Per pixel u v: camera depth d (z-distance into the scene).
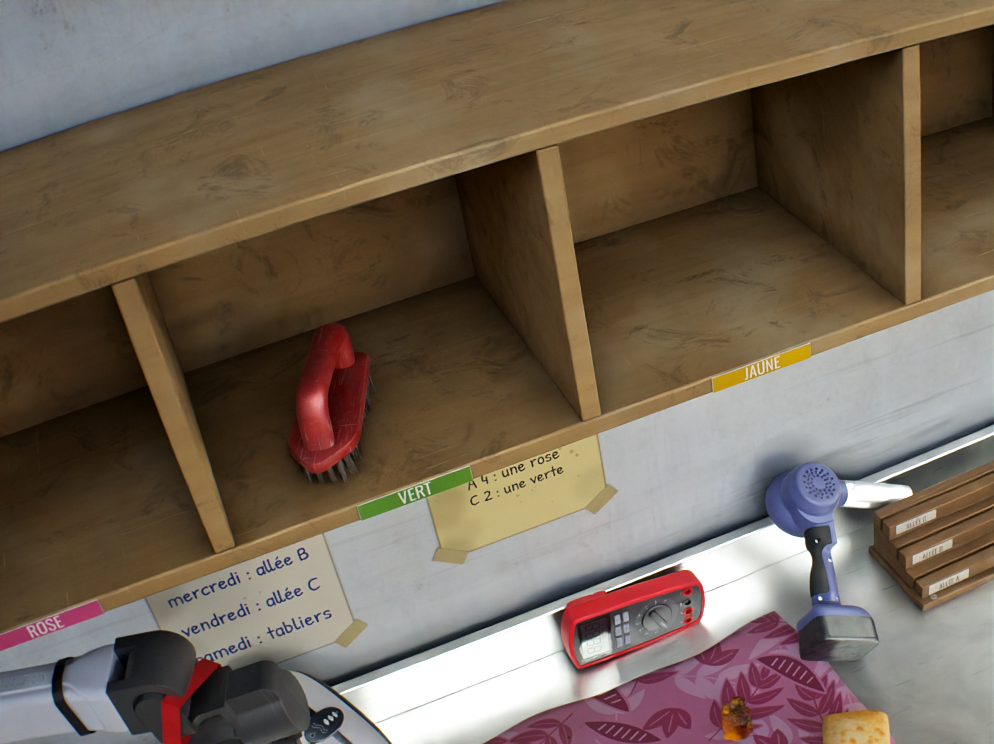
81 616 1.032
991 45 1.521
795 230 1.395
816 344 1.236
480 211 1.256
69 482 1.159
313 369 1.115
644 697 1.603
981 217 1.384
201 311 1.262
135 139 1.075
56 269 0.903
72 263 0.908
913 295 1.260
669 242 1.398
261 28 1.160
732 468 1.696
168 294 1.238
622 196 1.410
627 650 1.663
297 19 1.171
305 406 1.092
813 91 1.282
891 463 1.824
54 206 0.989
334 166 0.985
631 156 1.390
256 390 1.249
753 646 1.654
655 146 1.396
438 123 1.027
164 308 1.243
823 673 1.608
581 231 1.410
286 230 1.261
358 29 1.202
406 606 1.576
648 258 1.375
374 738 1.437
